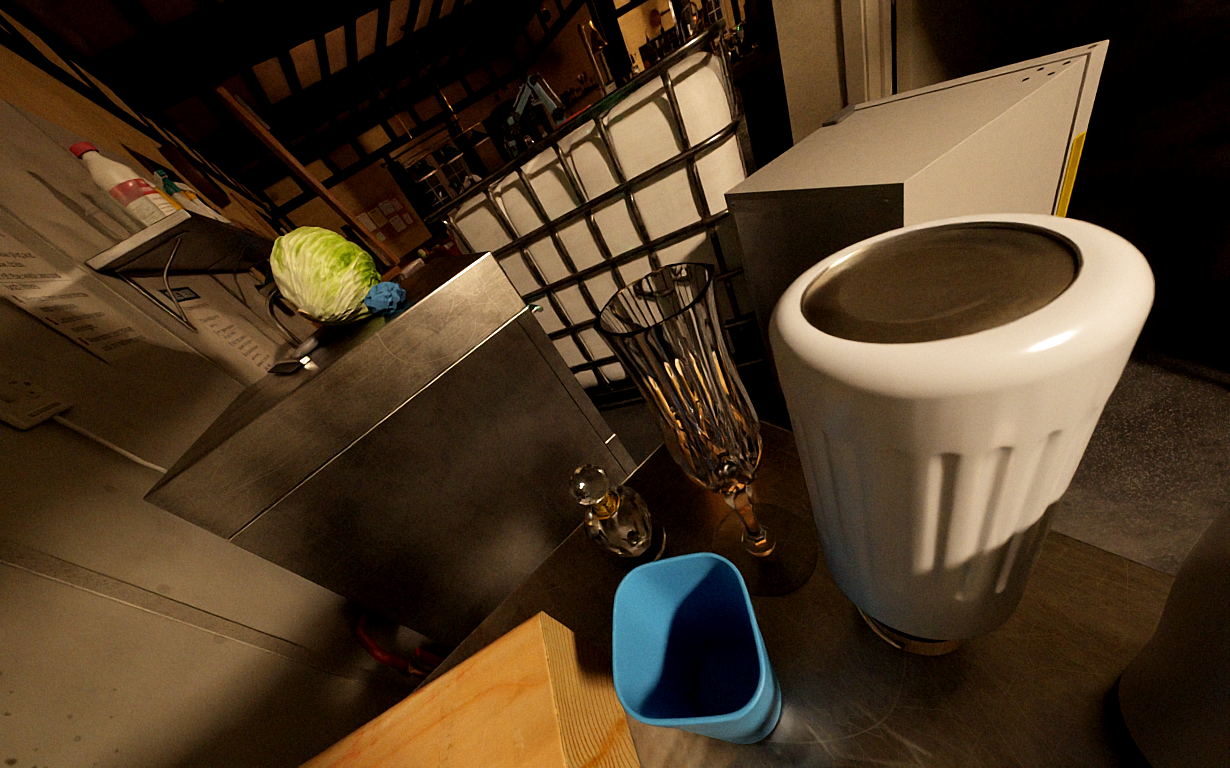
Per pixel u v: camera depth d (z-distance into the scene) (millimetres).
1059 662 170
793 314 104
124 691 334
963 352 72
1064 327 67
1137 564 180
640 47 8476
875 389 81
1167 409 928
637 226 1341
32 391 458
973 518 97
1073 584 184
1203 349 980
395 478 582
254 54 2938
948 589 123
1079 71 642
